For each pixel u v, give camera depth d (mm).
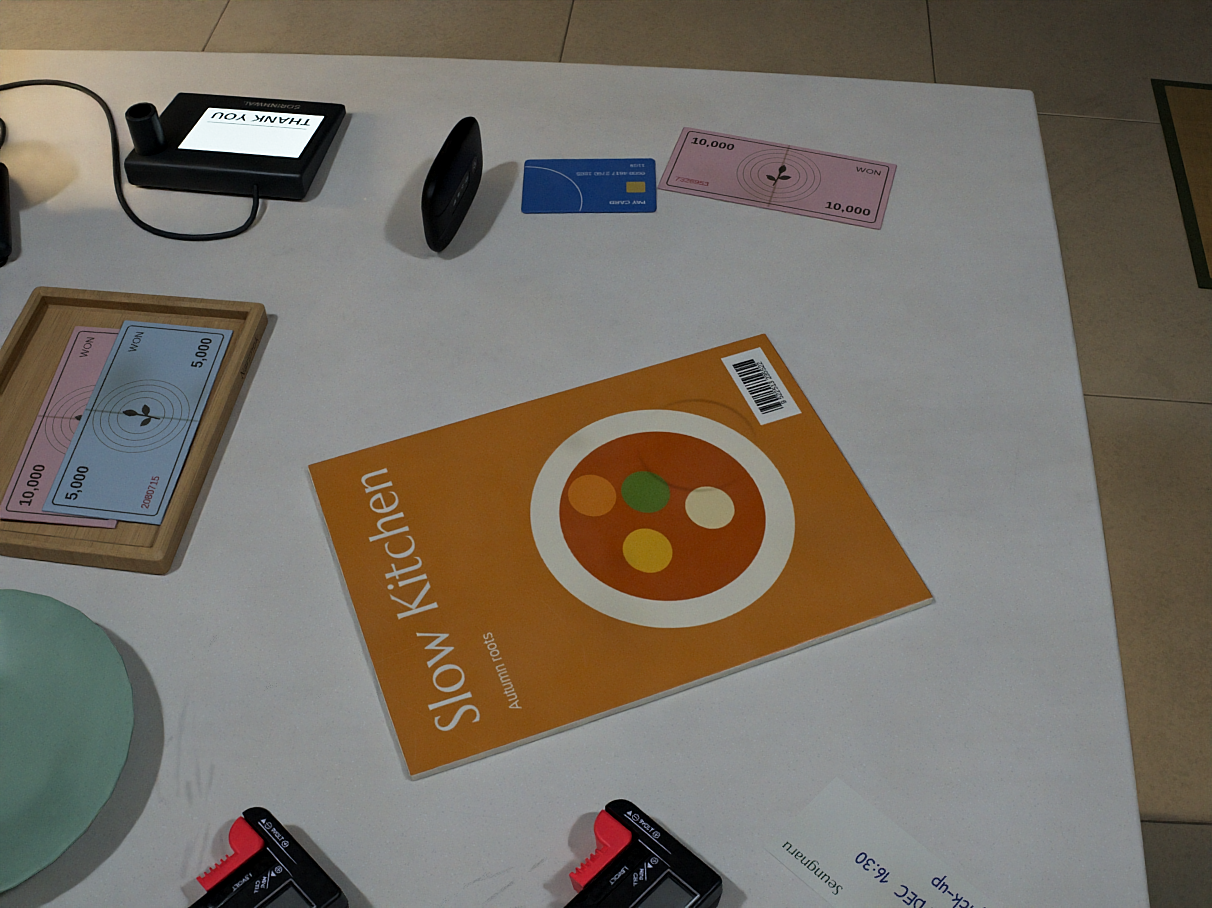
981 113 987
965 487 773
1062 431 798
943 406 811
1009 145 964
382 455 784
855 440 795
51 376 827
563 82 1013
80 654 687
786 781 662
